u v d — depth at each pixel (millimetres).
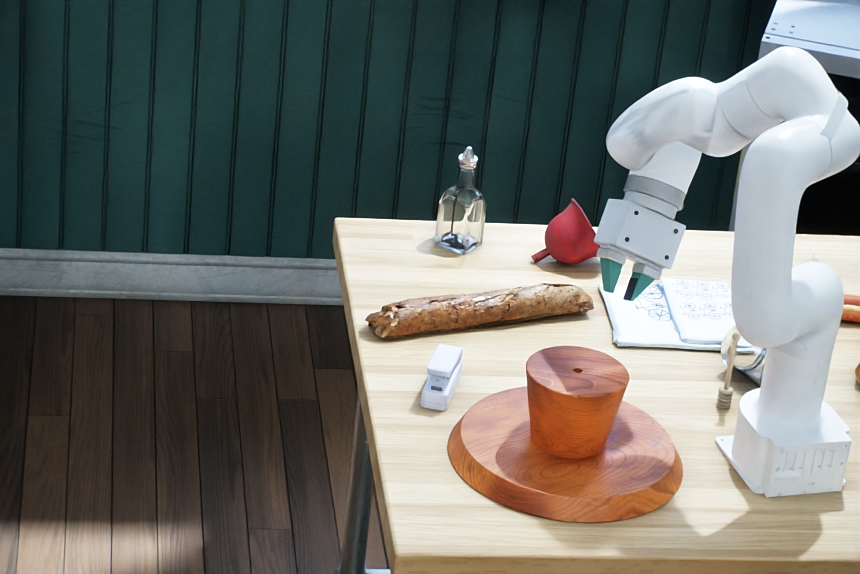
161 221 4894
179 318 4907
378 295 3231
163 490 4299
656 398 3047
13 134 4759
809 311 2751
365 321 3158
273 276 4985
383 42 4767
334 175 4895
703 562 2717
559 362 2843
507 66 4828
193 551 4129
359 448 3541
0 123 4744
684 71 4884
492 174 4941
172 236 4914
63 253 4900
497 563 2680
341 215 4941
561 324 3208
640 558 2704
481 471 2796
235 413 4576
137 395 4601
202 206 4890
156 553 4112
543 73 4845
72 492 4261
